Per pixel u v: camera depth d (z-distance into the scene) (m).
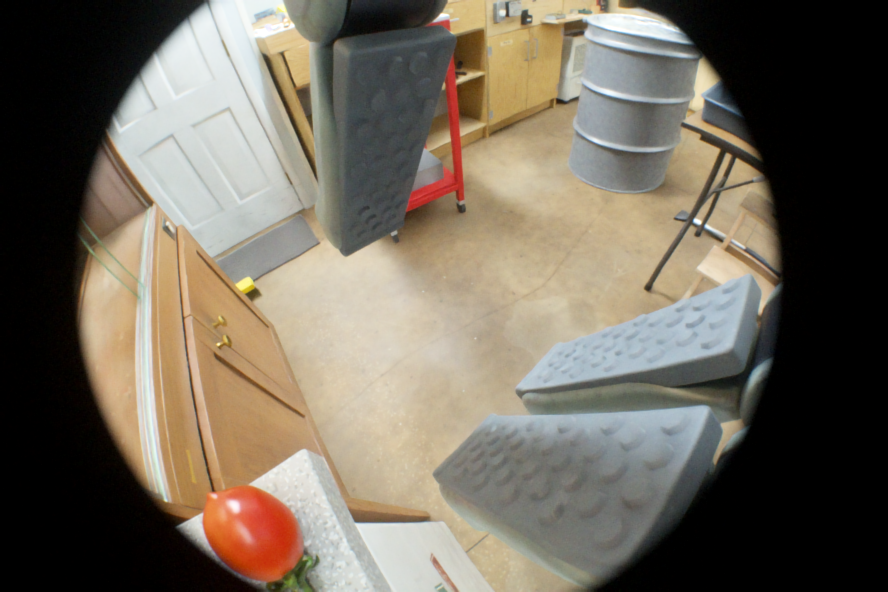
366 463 1.033
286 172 1.900
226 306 0.950
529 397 0.065
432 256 1.638
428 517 0.890
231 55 1.362
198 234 1.788
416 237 1.756
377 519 0.486
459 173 1.631
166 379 0.467
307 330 1.443
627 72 1.301
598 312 1.278
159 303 0.581
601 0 2.112
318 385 1.252
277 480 0.224
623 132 1.506
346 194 0.054
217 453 0.451
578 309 1.302
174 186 1.564
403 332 1.359
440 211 1.878
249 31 1.344
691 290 1.171
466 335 1.303
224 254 1.937
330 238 0.069
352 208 0.058
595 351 0.057
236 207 1.842
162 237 0.767
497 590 0.743
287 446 0.749
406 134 0.051
